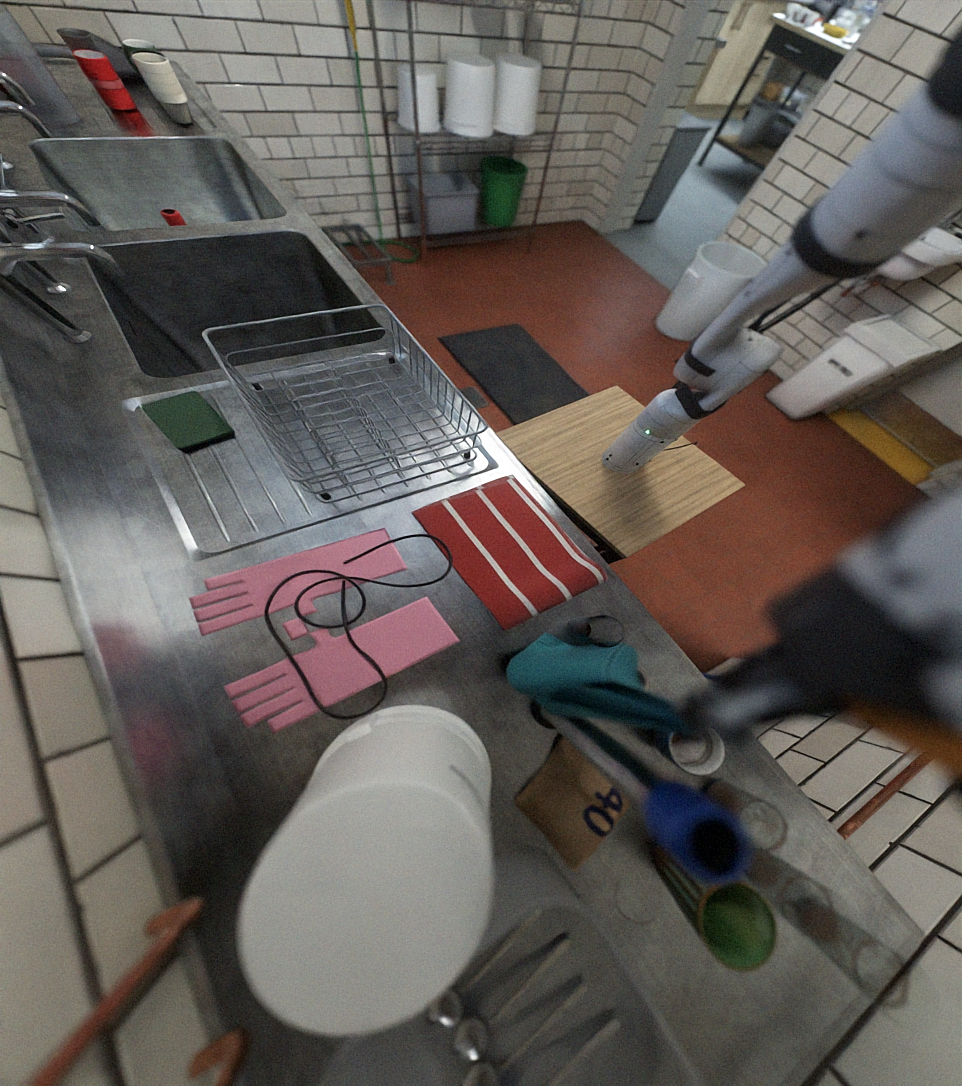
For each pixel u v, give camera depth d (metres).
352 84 1.655
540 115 2.051
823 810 0.651
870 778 0.674
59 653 0.333
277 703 0.434
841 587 0.118
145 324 0.810
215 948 0.290
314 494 0.539
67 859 0.253
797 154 1.688
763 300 0.330
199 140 0.963
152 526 0.507
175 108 0.948
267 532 0.531
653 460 0.727
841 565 0.123
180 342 0.964
